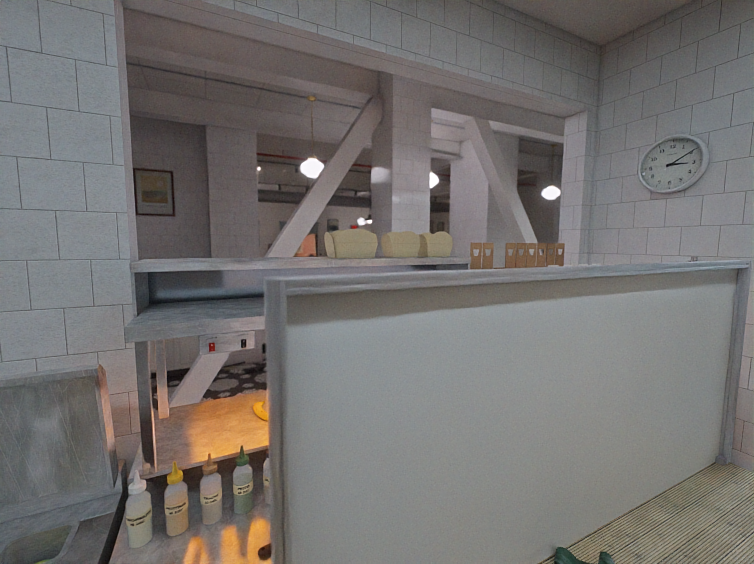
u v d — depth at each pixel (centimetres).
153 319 103.8
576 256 224.4
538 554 100.4
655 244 193.2
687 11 176.6
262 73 313.0
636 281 109.8
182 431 125.3
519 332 88.7
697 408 136.4
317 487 67.8
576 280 96.8
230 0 123.3
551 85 198.5
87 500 111.2
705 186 172.9
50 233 107.3
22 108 102.0
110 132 111.6
